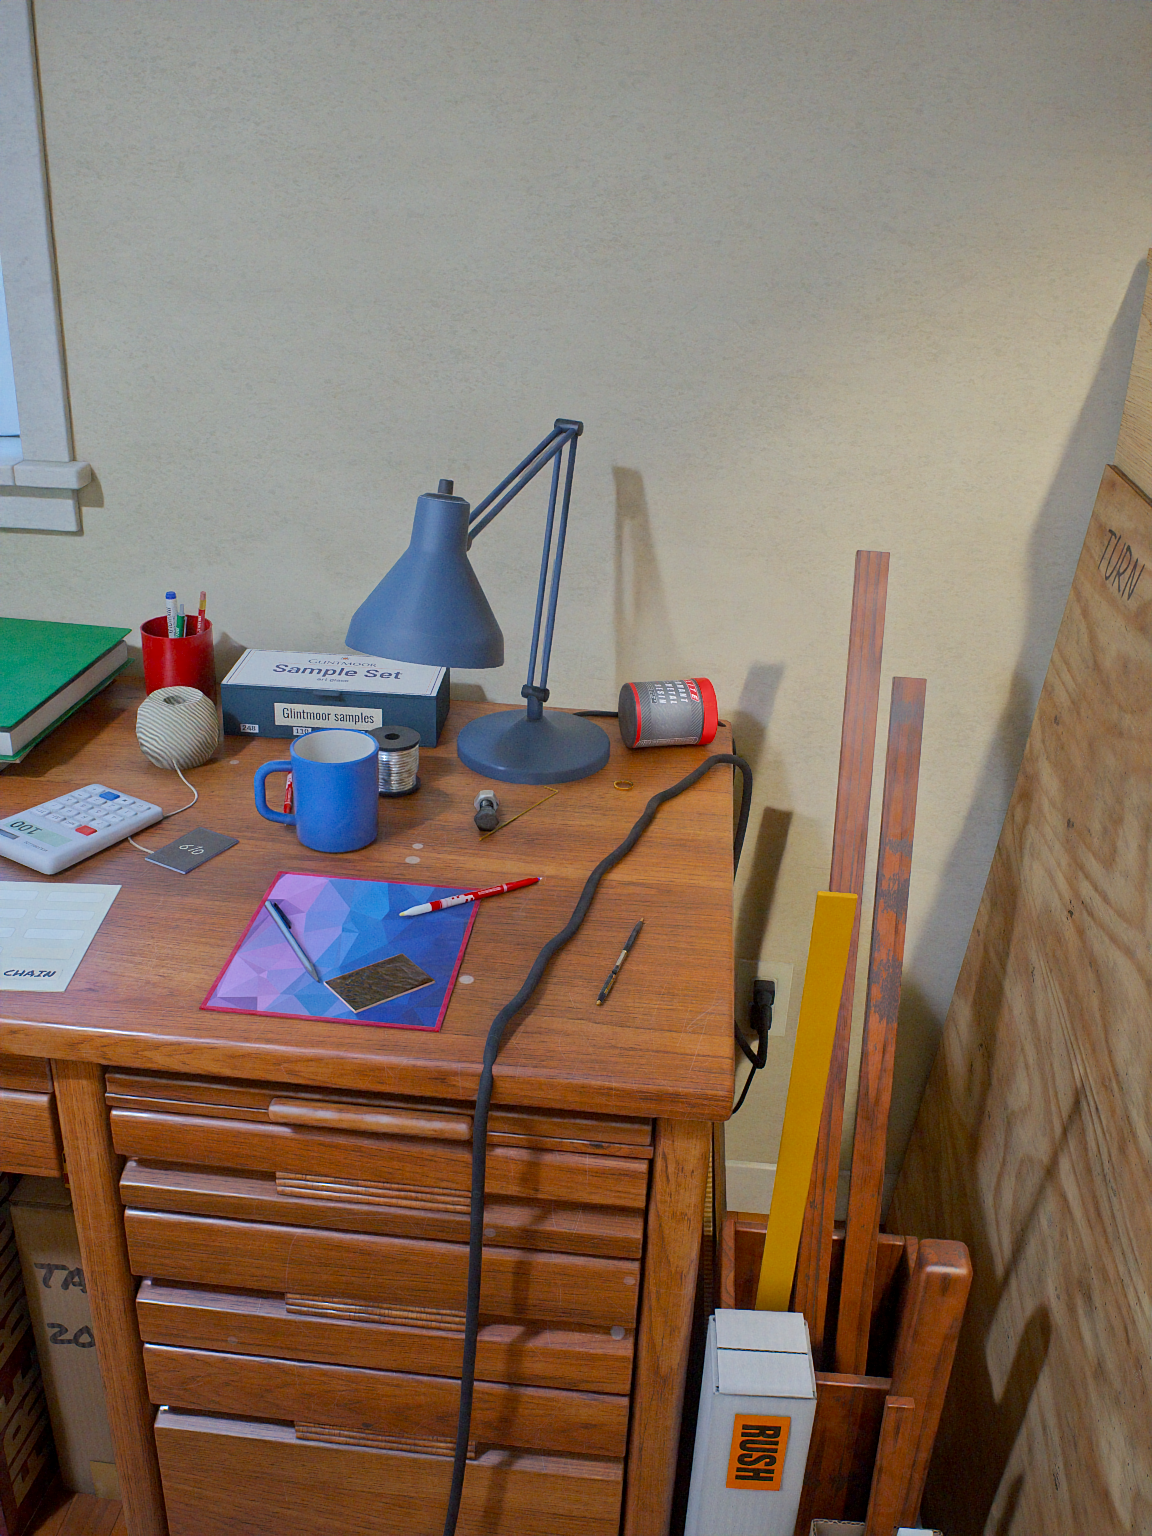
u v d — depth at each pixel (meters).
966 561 1.616
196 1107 1.159
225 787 1.489
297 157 1.499
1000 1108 1.537
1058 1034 1.388
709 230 1.493
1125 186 1.436
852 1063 1.918
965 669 1.670
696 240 1.498
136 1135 1.173
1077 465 1.559
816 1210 1.422
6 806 1.430
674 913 1.297
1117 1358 1.115
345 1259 1.210
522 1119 1.131
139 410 1.631
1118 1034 1.231
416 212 1.512
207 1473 1.346
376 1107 1.134
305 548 1.683
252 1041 1.100
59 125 1.506
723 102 1.439
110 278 1.570
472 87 1.455
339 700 1.580
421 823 1.435
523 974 1.198
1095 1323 1.172
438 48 1.442
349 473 1.640
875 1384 1.267
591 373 1.567
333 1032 1.114
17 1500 1.501
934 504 1.593
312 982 1.171
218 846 1.375
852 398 1.552
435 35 1.437
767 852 1.796
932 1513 1.529
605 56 1.431
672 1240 1.167
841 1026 1.413
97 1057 1.114
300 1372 1.274
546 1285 1.201
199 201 1.527
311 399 1.607
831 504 1.603
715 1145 1.459
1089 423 1.539
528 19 1.423
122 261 1.561
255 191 1.517
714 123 1.448
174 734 1.492
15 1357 1.471
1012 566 1.614
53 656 1.608
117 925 1.240
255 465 1.646
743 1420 1.151
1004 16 1.381
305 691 1.578
